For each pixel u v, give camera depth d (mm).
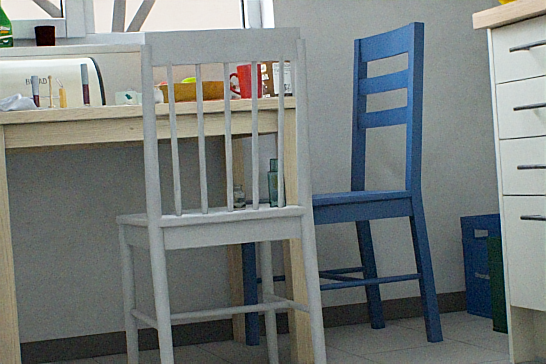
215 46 2561
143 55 2525
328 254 3783
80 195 3514
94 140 2901
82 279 3515
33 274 3466
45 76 3203
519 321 2913
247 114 3036
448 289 3929
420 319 3809
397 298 3861
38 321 3470
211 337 3635
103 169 3538
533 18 2699
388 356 3145
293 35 2631
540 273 2755
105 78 3541
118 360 3416
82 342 3500
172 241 2595
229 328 3655
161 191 3598
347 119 3808
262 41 2600
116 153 3551
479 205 3970
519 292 2854
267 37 2605
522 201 2808
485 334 3397
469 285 3834
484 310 3738
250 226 2649
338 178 3796
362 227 3641
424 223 3305
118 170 3553
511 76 2813
